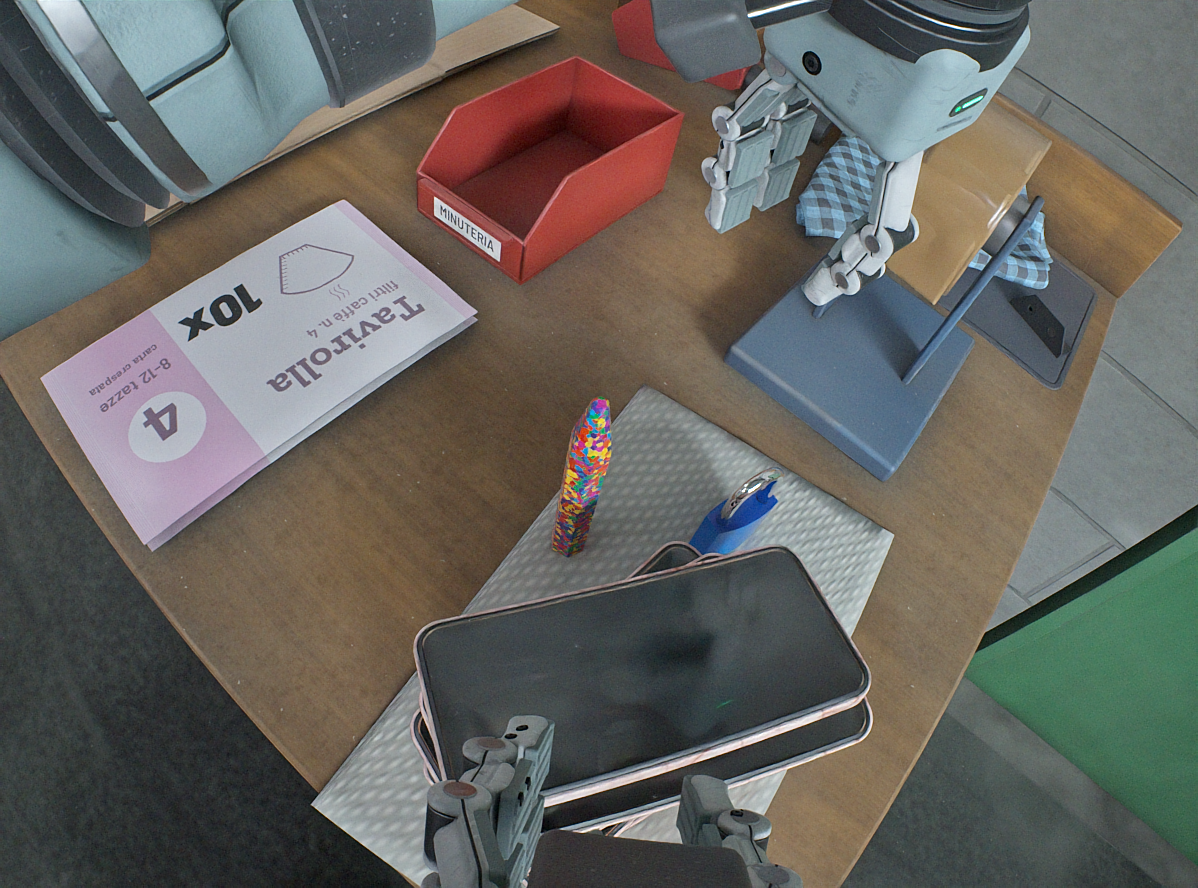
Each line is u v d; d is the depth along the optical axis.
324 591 0.349
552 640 0.271
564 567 0.376
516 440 0.414
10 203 0.056
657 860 0.095
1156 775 1.089
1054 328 0.529
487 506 0.389
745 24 0.170
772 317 0.471
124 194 0.073
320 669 0.328
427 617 0.352
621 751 0.240
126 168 0.066
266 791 1.023
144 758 1.005
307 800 1.029
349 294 0.428
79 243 0.068
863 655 0.377
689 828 0.192
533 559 0.376
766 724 0.251
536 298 0.473
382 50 0.079
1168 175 0.528
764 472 0.338
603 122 0.543
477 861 0.128
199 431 0.363
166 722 1.044
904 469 0.449
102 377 0.373
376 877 0.987
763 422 0.450
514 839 0.161
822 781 0.337
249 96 0.068
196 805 0.986
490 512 0.388
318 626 0.339
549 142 0.562
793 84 0.238
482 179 0.524
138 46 0.053
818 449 0.446
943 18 0.165
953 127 0.209
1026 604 0.975
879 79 0.191
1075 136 0.569
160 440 0.356
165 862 0.928
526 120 0.524
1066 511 0.833
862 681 0.267
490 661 0.262
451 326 0.433
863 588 0.397
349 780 0.302
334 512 0.372
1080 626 1.032
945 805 1.177
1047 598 0.998
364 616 0.346
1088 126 0.555
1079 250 0.606
